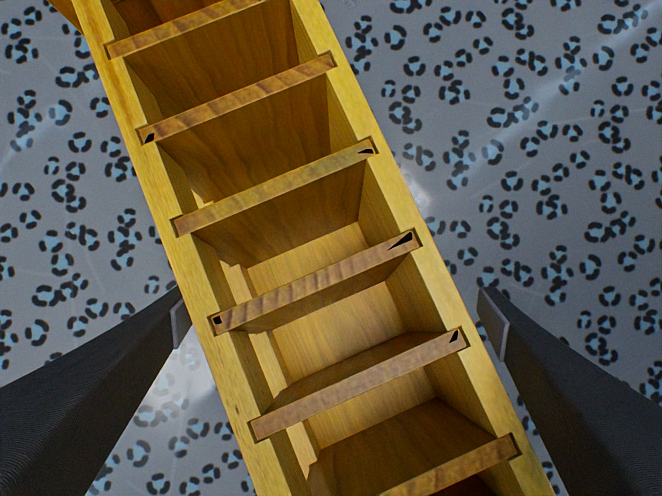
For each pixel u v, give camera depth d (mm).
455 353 109
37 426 66
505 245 475
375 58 477
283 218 135
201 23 123
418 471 106
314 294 114
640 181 483
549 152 480
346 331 176
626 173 482
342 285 122
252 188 115
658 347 477
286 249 177
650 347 477
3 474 58
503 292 474
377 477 113
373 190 124
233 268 165
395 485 103
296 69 120
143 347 95
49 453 65
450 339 108
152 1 144
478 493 142
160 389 458
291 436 155
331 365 174
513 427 104
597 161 482
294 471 114
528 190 478
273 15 130
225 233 126
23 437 64
